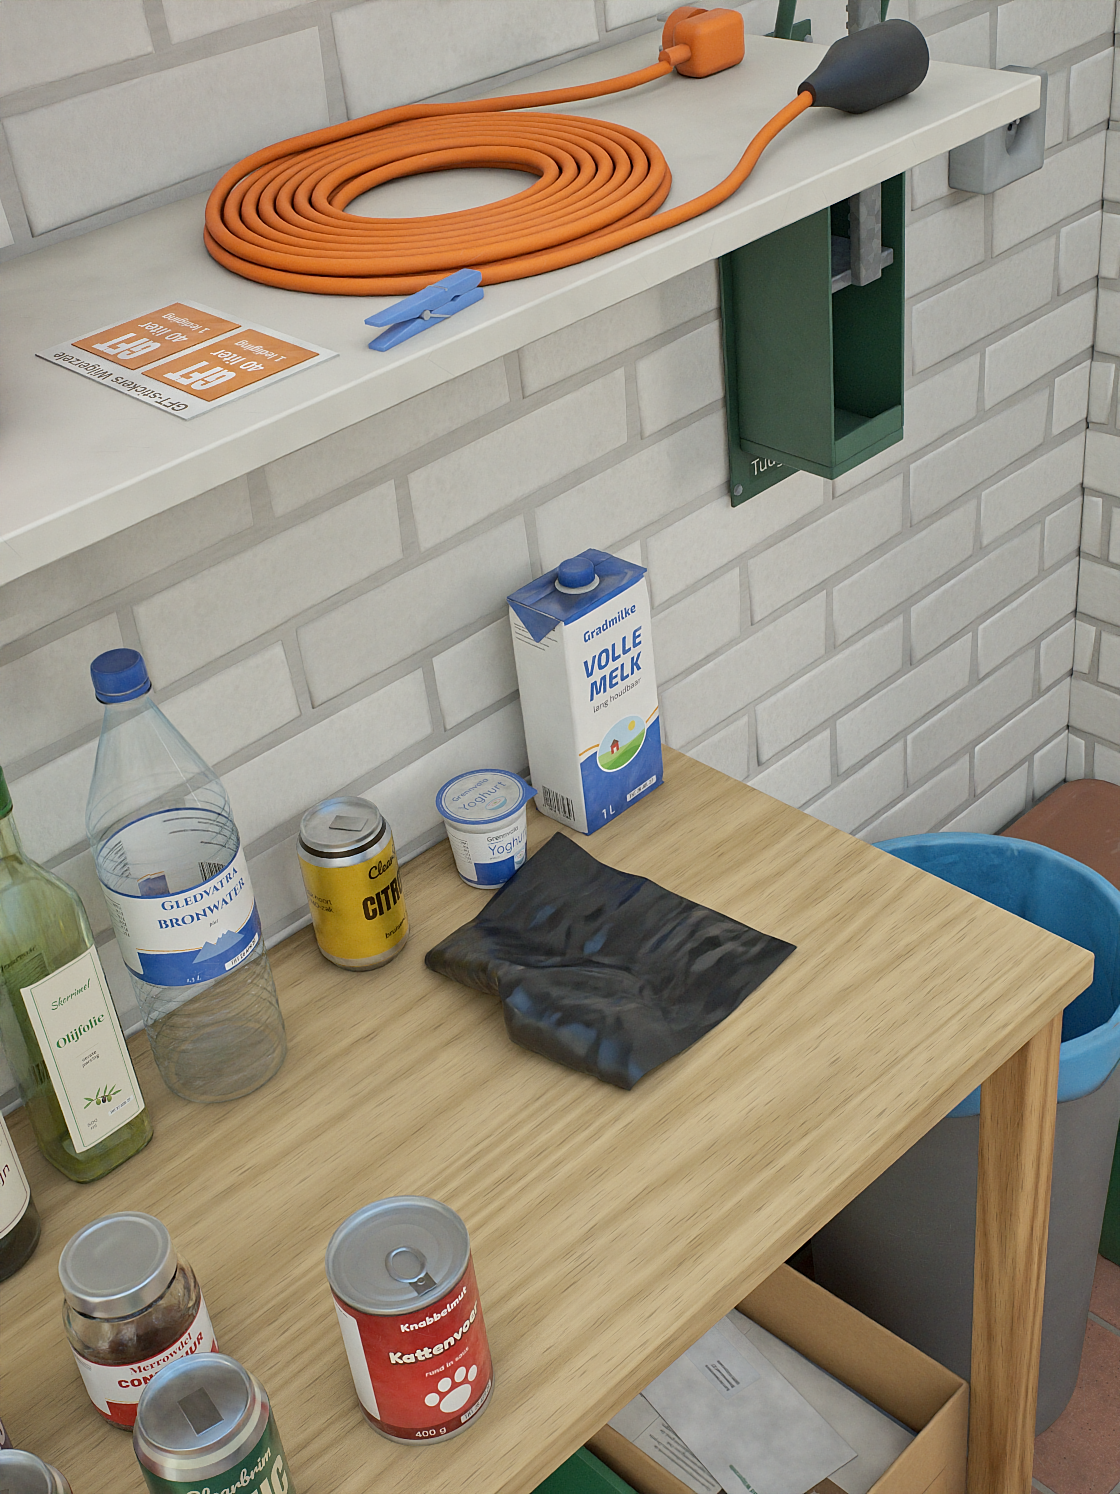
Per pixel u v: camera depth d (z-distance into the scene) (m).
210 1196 1.154
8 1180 1.091
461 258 0.911
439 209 1.019
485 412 1.316
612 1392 1.015
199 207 1.065
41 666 1.136
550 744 1.391
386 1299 0.941
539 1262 1.085
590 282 0.913
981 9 1.544
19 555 0.747
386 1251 0.966
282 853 1.331
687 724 1.607
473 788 1.368
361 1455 0.991
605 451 1.416
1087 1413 1.898
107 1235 0.996
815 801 1.799
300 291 0.933
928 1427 1.493
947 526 1.784
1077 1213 1.690
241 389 0.836
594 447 1.406
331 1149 1.176
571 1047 1.195
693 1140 1.152
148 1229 0.997
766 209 0.983
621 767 1.415
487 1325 1.052
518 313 0.887
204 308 0.926
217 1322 1.073
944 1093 1.170
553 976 1.235
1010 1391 1.482
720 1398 1.644
